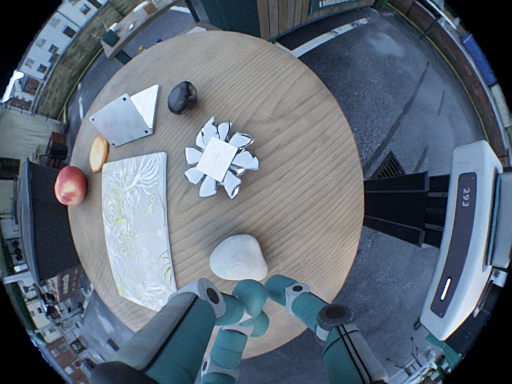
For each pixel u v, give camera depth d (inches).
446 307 2.31
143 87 8.71
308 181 7.46
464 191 3.05
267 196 7.66
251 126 7.78
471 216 2.41
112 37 12.00
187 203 8.10
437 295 3.34
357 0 29.92
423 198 11.45
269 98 7.70
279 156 7.62
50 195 16.35
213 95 8.04
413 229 12.58
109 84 9.39
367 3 32.94
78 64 54.94
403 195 15.17
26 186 9.14
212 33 8.21
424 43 35.12
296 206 7.50
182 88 6.59
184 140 8.18
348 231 7.19
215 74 8.07
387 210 18.48
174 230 8.18
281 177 7.60
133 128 7.74
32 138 34.28
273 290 3.27
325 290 7.24
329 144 7.35
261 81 7.76
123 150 8.74
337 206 7.28
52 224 15.18
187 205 8.10
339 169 7.29
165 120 8.36
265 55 7.76
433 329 2.49
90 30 37.53
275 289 3.25
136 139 8.61
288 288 3.09
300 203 7.49
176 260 8.16
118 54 15.41
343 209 7.24
